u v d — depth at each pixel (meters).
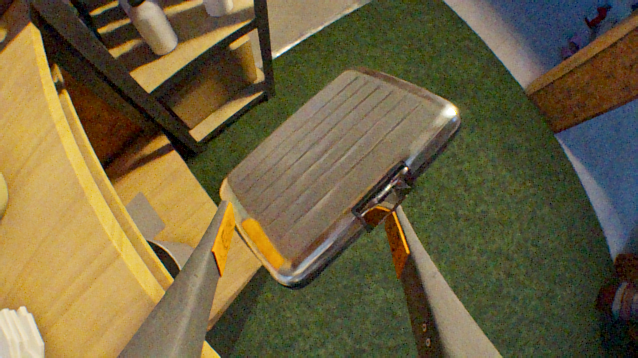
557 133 1.295
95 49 0.391
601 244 1.235
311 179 0.125
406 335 1.087
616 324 1.173
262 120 1.167
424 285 0.088
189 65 0.647
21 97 0.224
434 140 0.114
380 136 0.122
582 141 1.313
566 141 1.296
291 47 1.225
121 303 0.209
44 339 0.191
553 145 1.279
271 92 1.128
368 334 1.080
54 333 0.194
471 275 1.137
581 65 0.888
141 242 0.392
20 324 0.172
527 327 1.129
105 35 0.631
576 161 1.286
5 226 0.202
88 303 0.205
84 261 0.210
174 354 0.065
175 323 0.072
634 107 1.476
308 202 0.119
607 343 1.141
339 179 0.119
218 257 0.104
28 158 0.216
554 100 1.159
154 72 0.626
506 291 1.140
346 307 1.089
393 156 0.114
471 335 0.070
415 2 1.324
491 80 1.286
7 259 0.197
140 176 0.942
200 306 0.085
